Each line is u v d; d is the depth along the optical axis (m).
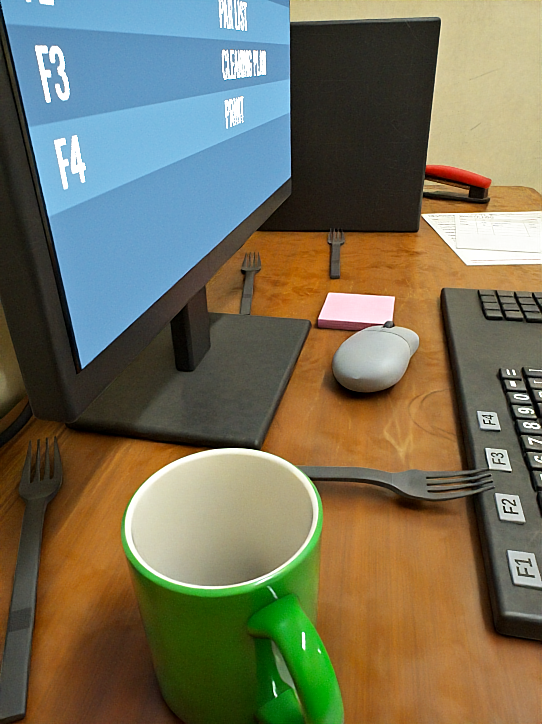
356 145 0.833
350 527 0.336
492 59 1.108
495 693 0.247
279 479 0.247
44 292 0.216
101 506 0.357
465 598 0.291
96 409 0.436
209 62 0.357
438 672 0.256
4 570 0.314
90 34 0.227
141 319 0.299
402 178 0.848
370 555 0.317
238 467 0.254
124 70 0.256
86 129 0.231
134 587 0.209
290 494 0.245
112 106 0.249
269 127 0.518
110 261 0.259
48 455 0.393
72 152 0.223
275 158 0.551
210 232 0.388
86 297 0.242
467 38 1.098
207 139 0.366
